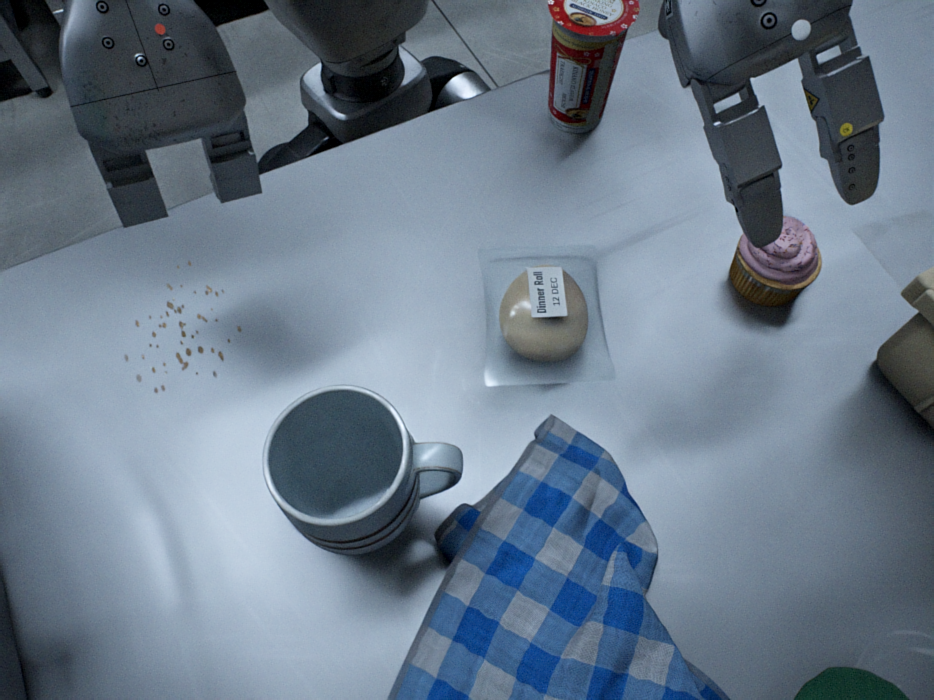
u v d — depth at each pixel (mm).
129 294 539
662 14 442
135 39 345
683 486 466
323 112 775
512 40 1951
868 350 514
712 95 360
